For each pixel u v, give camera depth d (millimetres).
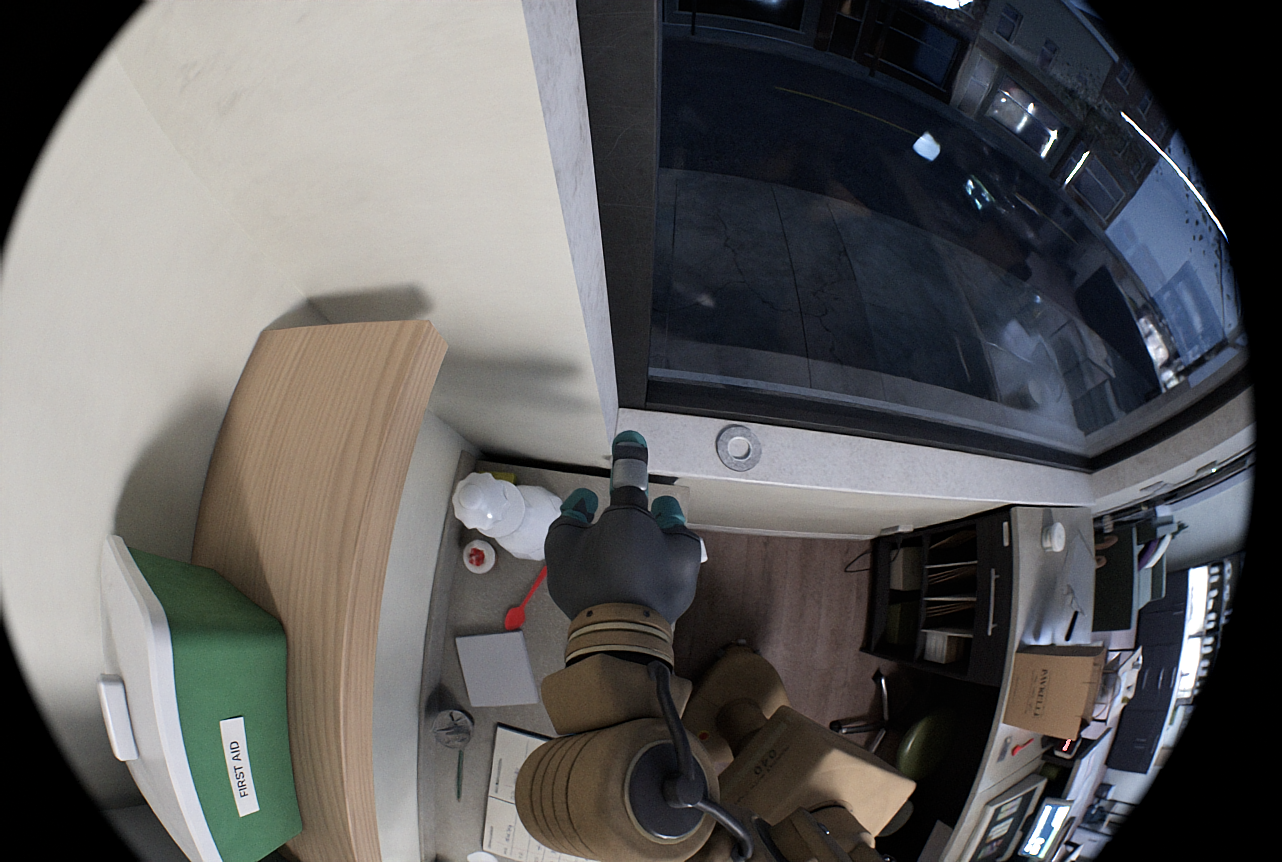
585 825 77
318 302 281
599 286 339
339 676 130
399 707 445
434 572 598
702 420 659
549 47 108
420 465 544
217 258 155
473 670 567
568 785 93
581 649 160
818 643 1300
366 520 163
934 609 937
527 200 180
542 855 405
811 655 1284
